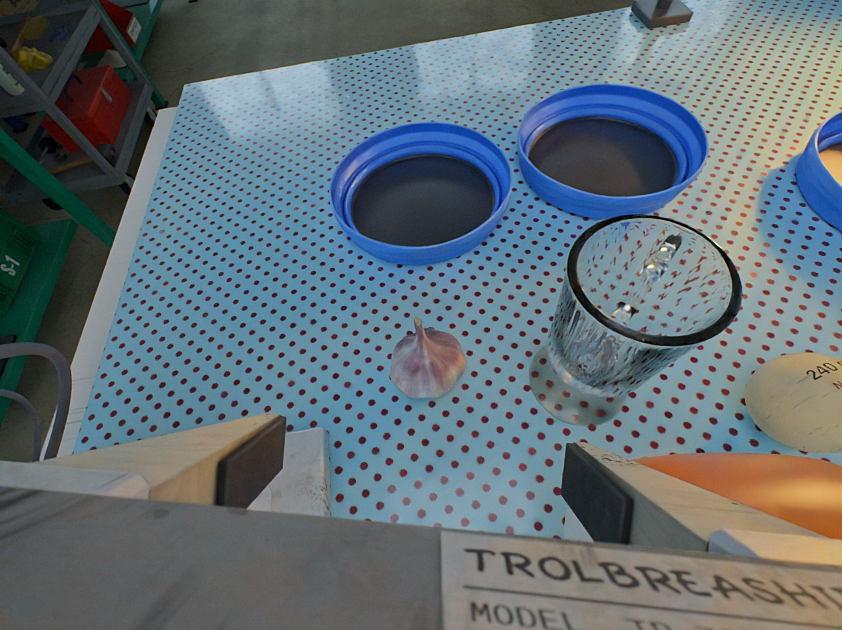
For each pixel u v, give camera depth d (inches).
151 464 2.61
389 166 17.30
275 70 22.55
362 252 15.09
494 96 19.38
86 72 68.76
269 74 22.39
